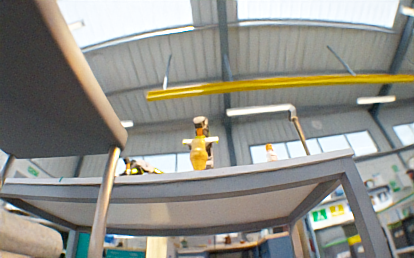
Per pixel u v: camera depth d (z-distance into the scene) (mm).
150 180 504
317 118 5579
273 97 5222
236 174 494
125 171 1090
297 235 916
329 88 5017
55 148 412
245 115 5412
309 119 5613
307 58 4399
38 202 711
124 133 431
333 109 5579
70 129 360
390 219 2809
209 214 797
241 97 5167
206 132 1105
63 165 4682
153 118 5544
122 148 425
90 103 311
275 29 3922
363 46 4083
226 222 956
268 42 4170
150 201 502
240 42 4136
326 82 3081
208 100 5190
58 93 284
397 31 3601
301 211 784
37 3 170
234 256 3452
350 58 4351
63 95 289
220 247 2980
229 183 485
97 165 5206
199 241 3700
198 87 3268
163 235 1009
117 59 4224
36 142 388
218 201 659
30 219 1644
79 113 327
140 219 848
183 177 500
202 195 477
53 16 201
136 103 5127
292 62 4483
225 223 975
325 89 5040
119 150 418
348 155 475
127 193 495
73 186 521
